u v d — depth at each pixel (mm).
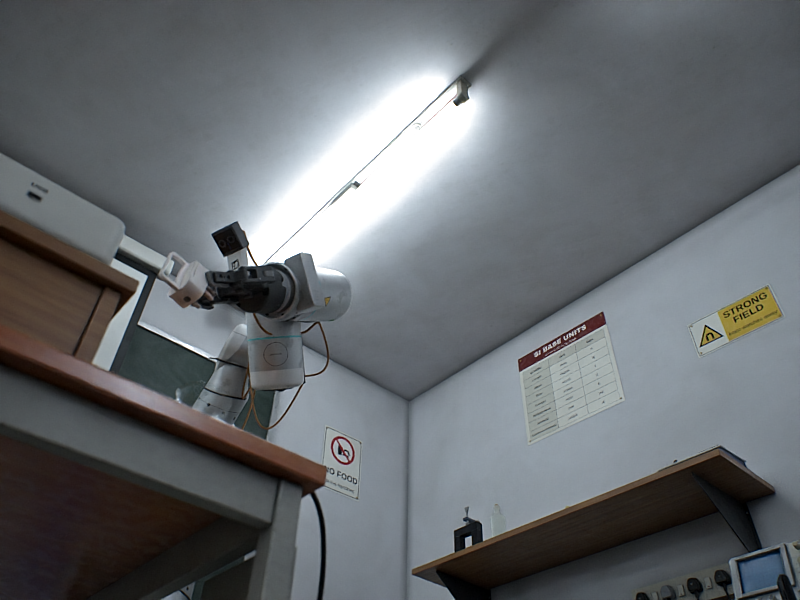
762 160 2333
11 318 610
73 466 660
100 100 2256
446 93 2178
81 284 679
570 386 2661
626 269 2739
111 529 766
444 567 2343
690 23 1993
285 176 2459
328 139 2335
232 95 2224
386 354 3205
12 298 621
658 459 2202
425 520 2939
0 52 2142
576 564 2247
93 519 748
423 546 2868
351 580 2656
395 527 2961
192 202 2564
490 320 2999
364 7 1994
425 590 2731
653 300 2549
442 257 2727
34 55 2145
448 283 2836
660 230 2581
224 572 714
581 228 2588
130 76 2187
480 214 2556
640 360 2457
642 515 1999
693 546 1973
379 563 2795
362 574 2707
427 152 2360
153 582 786
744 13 1966
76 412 558
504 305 2923
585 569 2212
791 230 2236
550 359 2824
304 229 2639
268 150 2378
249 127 2312
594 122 2248
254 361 1194
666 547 2035
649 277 2621
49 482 687
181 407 606
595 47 2058
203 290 899
